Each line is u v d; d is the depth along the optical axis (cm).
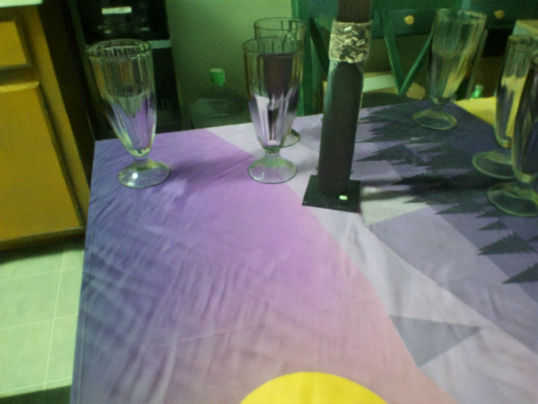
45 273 150.2
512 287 42.6
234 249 47.5
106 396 33.4
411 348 36.9
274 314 40.0
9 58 114.9
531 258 46.0
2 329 130.1
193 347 37.1
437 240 48.6
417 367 35.4
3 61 114.9
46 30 119.4
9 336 128.0
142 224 51.4
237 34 190.2
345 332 38.3
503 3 173.8
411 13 165.5
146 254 47.0
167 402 33.0
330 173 52.8
